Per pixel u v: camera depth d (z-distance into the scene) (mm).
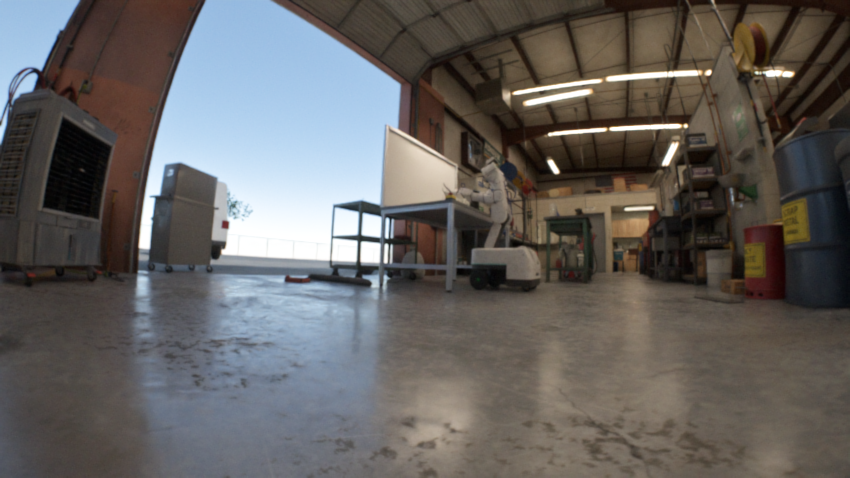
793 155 746
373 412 387
